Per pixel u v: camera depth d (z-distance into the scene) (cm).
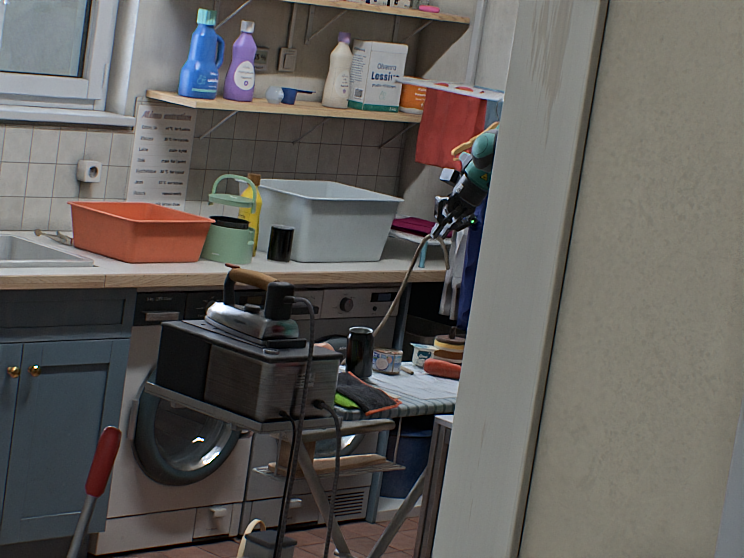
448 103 728.1
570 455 137.7
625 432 134.8
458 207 508.0
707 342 130.5
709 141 130.2
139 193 694.8
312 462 508.2
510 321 139.4
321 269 675.6
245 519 681.2
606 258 135.6
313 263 686.0
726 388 129.6
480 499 141.3
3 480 598.1
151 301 629.8
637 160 133.8
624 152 134.5
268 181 708.0
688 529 131.6
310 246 683.4
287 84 735.5
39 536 612.6
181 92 682.6
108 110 688.9
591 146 136.2
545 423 139.1
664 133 132.4
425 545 485.0
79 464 619.1
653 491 133.4
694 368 131.2
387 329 712.5
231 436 661.8
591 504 136.6
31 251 632.6
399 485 746.5
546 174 137.2
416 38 779.6
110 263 625.0
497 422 140.2
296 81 738.5
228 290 475.0
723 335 129.7
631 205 134.2
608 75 135.3
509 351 139.5
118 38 685.1
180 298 638.2
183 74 681.8
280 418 457.7
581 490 137.2
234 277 472.8
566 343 137.8
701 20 130.5
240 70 696.4
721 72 129.5
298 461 498.9
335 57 729.4
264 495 685.1
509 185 139.3
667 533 132.7
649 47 133.1
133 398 633.5
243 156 726.2
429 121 734.3
